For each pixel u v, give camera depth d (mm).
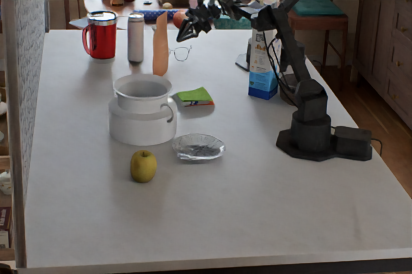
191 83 2796
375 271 1938
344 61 5239
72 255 1813
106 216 1972
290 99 2437
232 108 2618
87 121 2466
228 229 1948
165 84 2423
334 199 2110
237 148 2353
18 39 1871
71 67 2872
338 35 5693
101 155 2265
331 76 5556
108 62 2924
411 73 4443
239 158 2295
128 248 1851
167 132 2359
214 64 2980
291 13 5160
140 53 2942
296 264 1891
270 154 2329
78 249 1836
